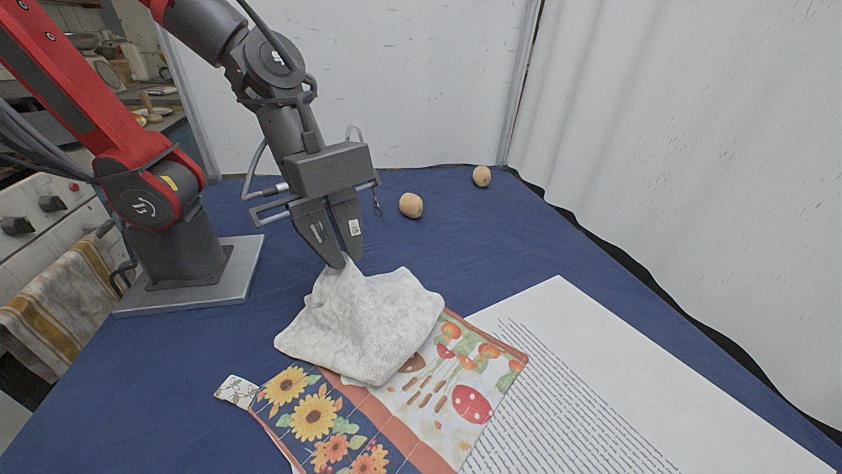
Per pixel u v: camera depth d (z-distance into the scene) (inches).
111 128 12.29
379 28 25.23
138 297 15.52
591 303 16.92
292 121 12.15
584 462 10.62
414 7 24.82
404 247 20.68
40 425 11.04
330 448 10.48
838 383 11.37
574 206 25.21
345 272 13.39
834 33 10.91
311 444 10.60
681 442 11.25
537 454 10.78
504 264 19.52
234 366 13.16
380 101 28.42
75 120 11.80
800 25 11.93
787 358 12.90
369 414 11.41
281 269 18.43
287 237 21.20
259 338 14.37
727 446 11.19
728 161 14.52
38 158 9.47
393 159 31.78
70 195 30.21
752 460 10.84
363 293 12.92
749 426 11.79
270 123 12.18
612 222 21.36
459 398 12.02
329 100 27.40
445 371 12.96
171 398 11.97
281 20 23.36
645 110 18.13
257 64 11.34
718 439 11.37
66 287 26.24
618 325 15.70
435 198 26.80
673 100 16.72
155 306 15.08
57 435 10.79
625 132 19.42
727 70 14.48
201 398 12.01
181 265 15.85
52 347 24.61
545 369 13.51
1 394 23.02
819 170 11.49
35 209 26.74
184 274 16.18
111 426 11.08
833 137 11.06
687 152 16.53
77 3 60.82
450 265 19.26
